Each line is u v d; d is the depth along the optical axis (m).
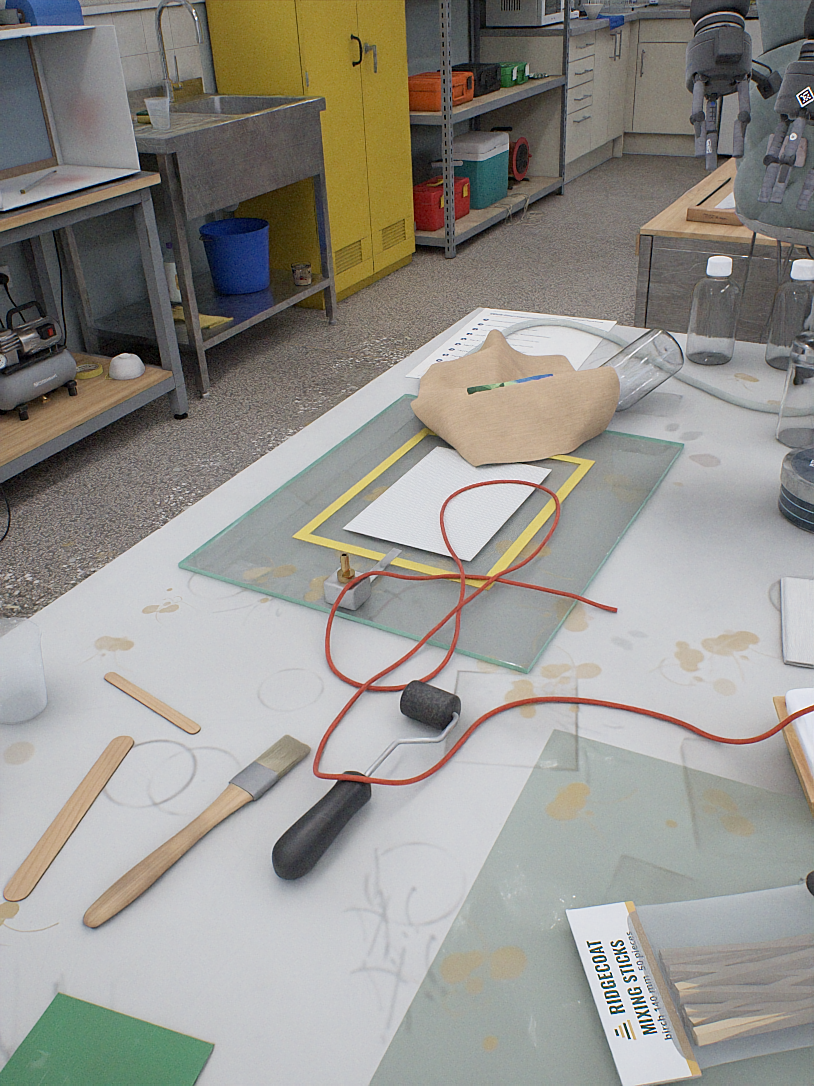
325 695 0.759
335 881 0.607
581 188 6.060
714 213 2.353
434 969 0.552
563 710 0.731
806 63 1.137
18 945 0.579
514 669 0.773
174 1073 0.505
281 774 0.684
